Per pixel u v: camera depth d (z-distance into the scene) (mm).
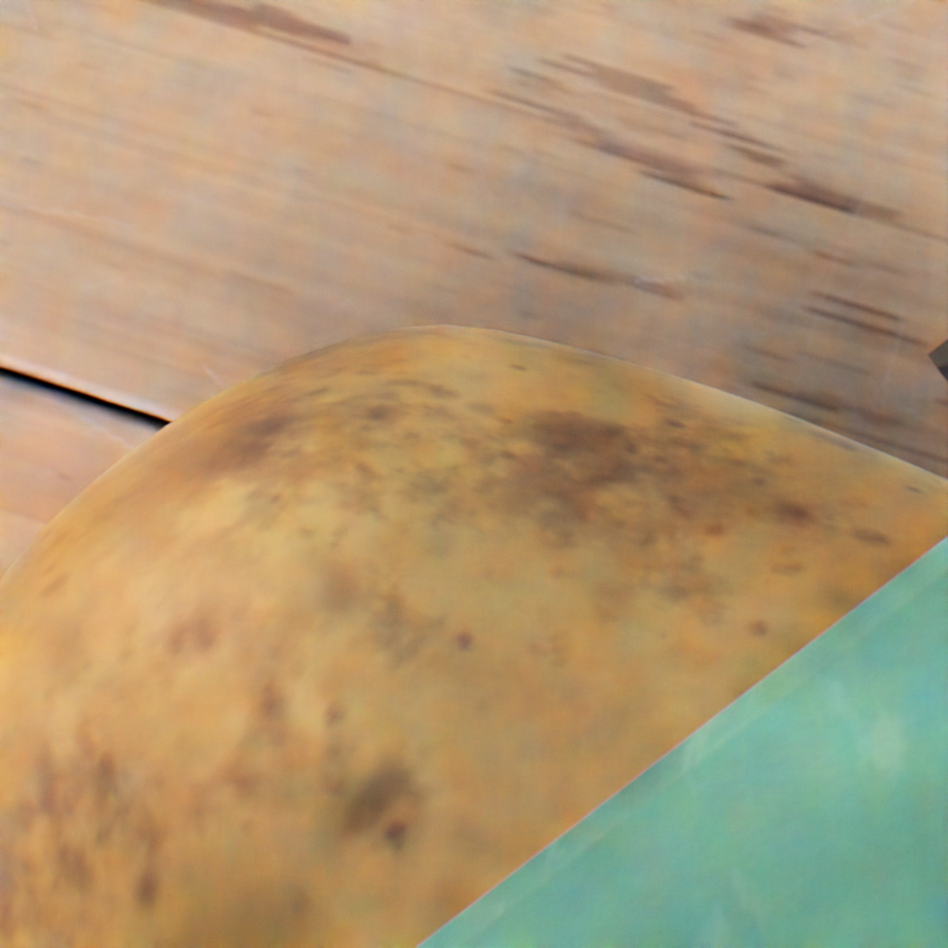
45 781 127
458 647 126
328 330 189
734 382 186
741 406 154
